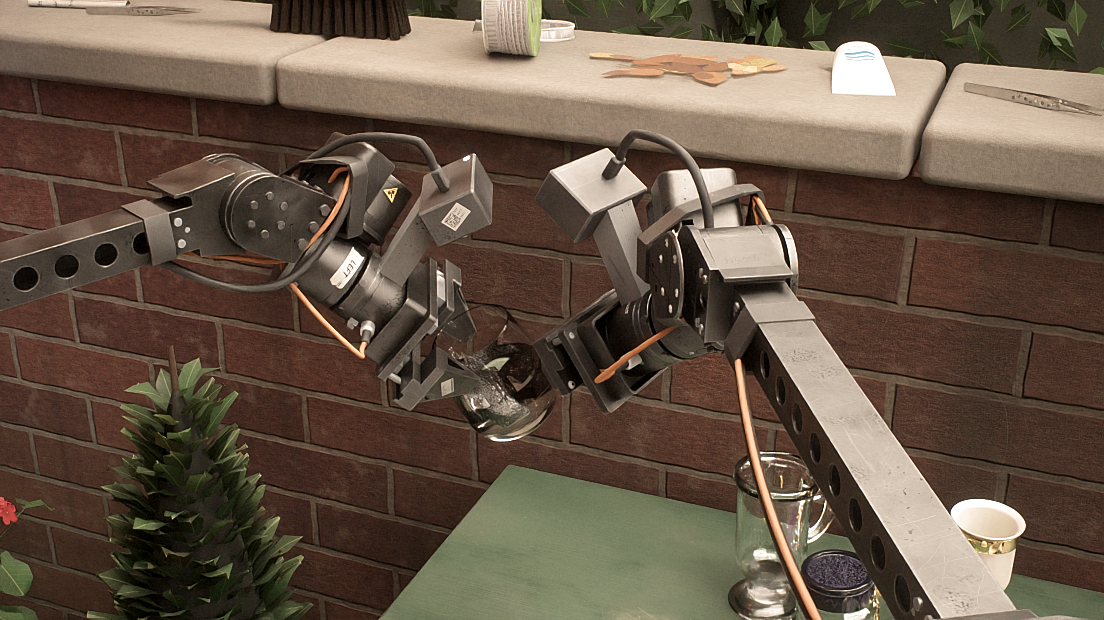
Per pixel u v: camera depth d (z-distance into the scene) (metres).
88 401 1.645
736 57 1.313
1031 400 1.159
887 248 1.156
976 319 1.150
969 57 1.462
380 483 1.505
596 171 0.901
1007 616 0.483
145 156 1.451
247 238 0.885
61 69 1.417
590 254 1.277
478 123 1.241
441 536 1.500
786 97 1.163
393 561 1.545
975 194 1.107
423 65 1.278
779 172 1.168
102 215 0.854
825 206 1.164
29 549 1.811
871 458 0.587
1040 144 1.048
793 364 0.662
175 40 1.385
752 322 0.702
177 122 1.414
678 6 1.481
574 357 0.899
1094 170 1.038
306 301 0.941
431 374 0.951
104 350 1.598
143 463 1.284
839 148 1.113
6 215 1.573
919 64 1.286
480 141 1.276
